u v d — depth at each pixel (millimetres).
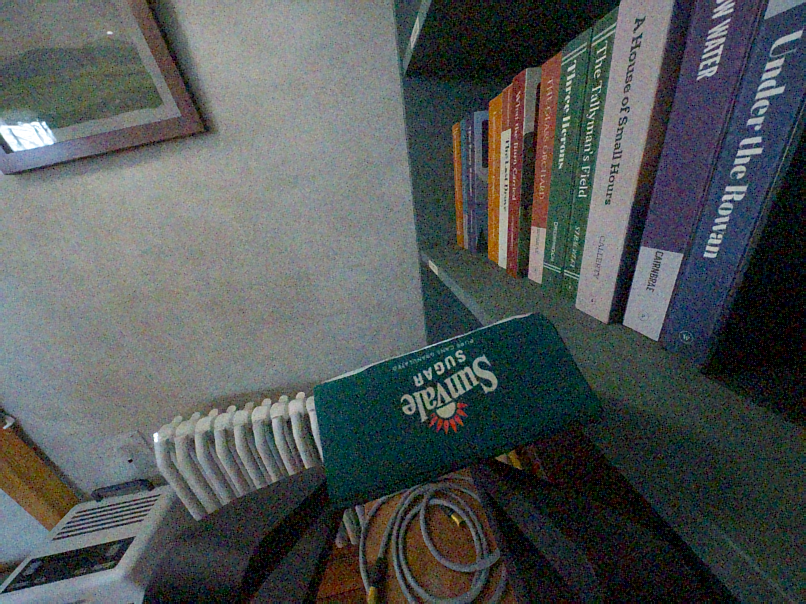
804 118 95
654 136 148
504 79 416
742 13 111
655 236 160
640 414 124
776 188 104
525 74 230
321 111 528
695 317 144
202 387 721
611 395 136
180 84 466
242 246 602
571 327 198
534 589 74
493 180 335
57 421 699
